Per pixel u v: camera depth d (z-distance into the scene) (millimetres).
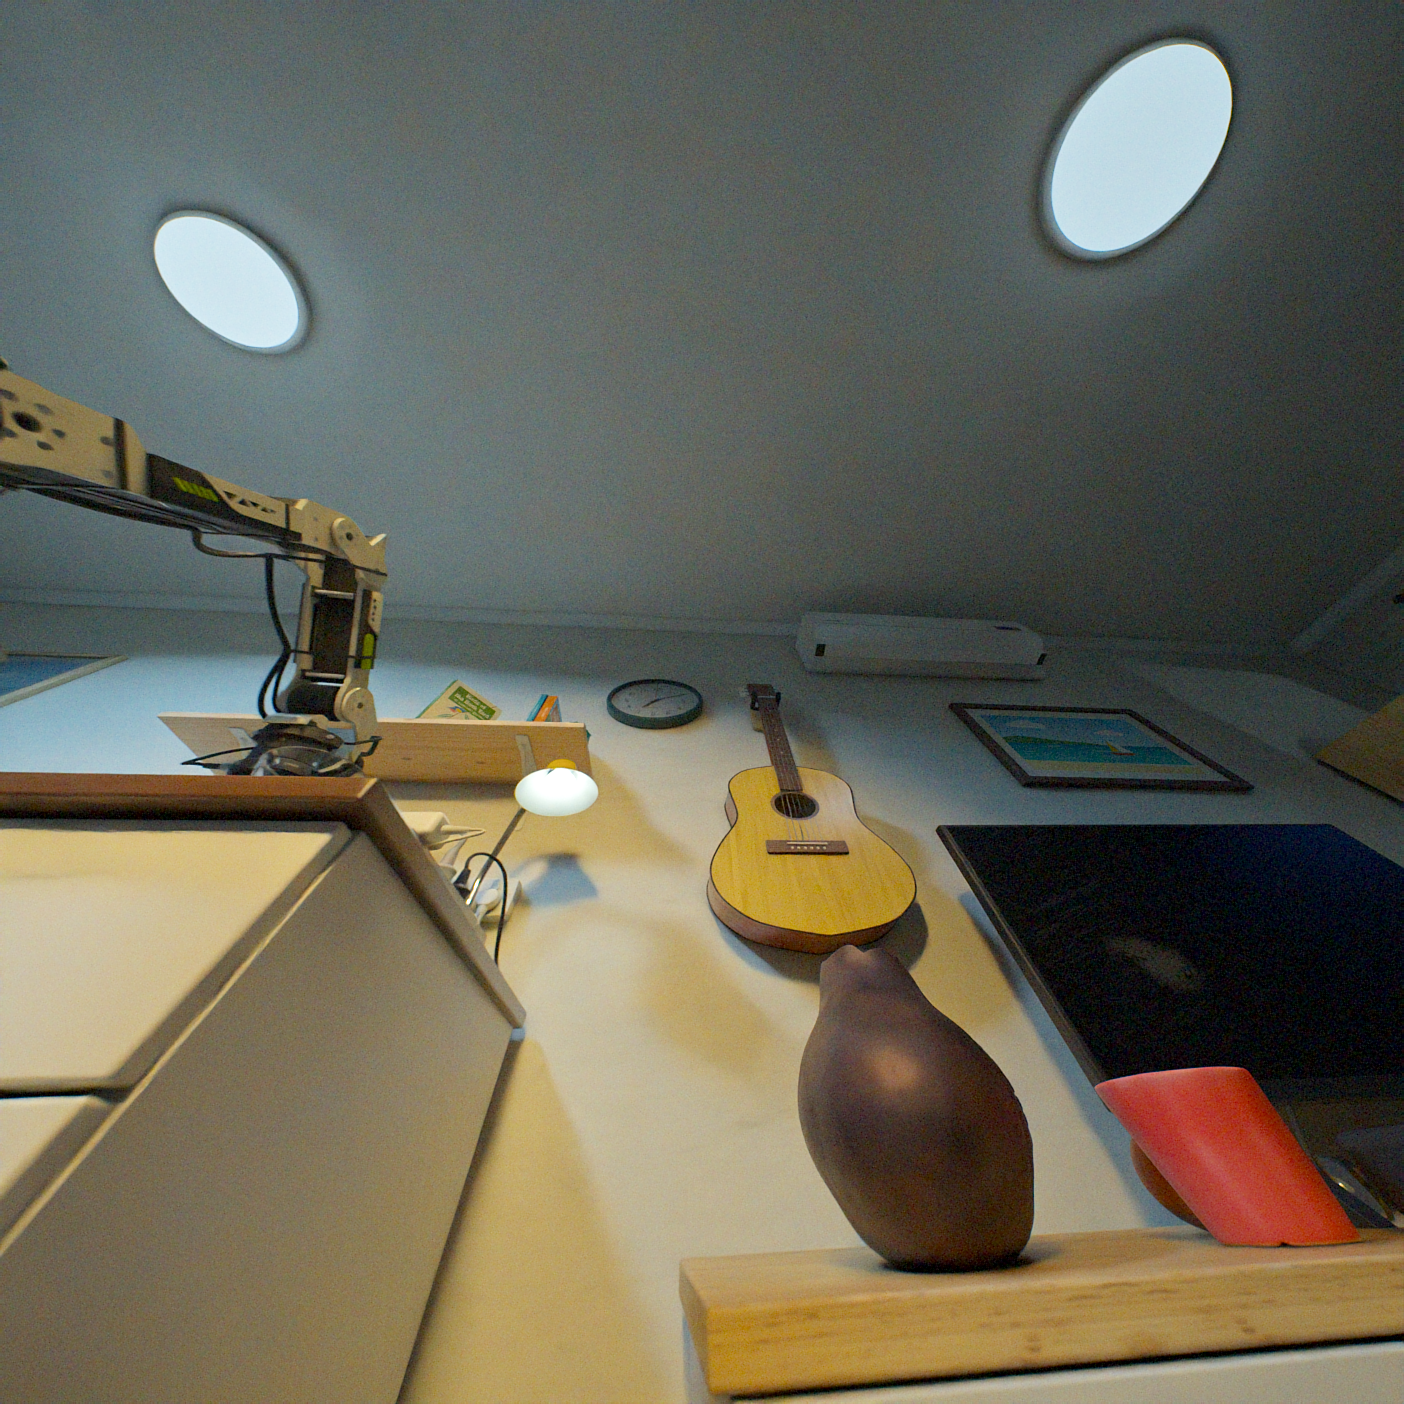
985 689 1648
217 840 256
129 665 1390
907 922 800
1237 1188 305
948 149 1113
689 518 1682
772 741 1102
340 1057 279
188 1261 194
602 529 1696
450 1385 386
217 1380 211
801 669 1692
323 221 1152
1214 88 1022
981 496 1670
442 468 1538
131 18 951
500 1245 454
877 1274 273
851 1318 212
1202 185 1154
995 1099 306
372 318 1278
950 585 1908
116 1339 170
